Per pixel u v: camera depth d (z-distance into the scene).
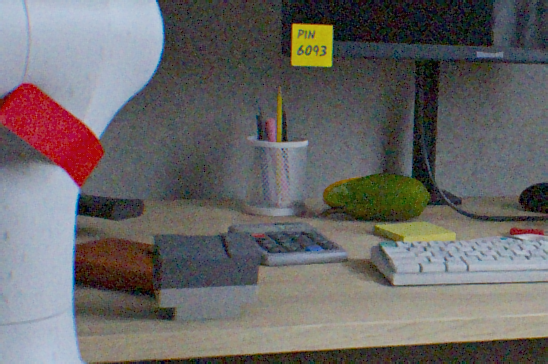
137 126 1.775
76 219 1.609
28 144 0.880
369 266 1.443
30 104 0.865
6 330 0.870
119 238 1.514
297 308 1.247
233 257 1.169
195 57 1.789
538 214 1.827
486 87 1.960
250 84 1.824
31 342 0.881
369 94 1.892
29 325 0.880
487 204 1.885
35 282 0.879
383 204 1.686
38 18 0.854
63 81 0.877
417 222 1.663
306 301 1.275
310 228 1.545
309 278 1.371
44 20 0.857
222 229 1.599
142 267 1.273
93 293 1.259
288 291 1.310
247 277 1.184
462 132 1.958
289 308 1.245
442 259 1.401
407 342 1.230
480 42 1.670
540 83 1.993
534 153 2.010
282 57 1.835
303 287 1.330
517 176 2.005
